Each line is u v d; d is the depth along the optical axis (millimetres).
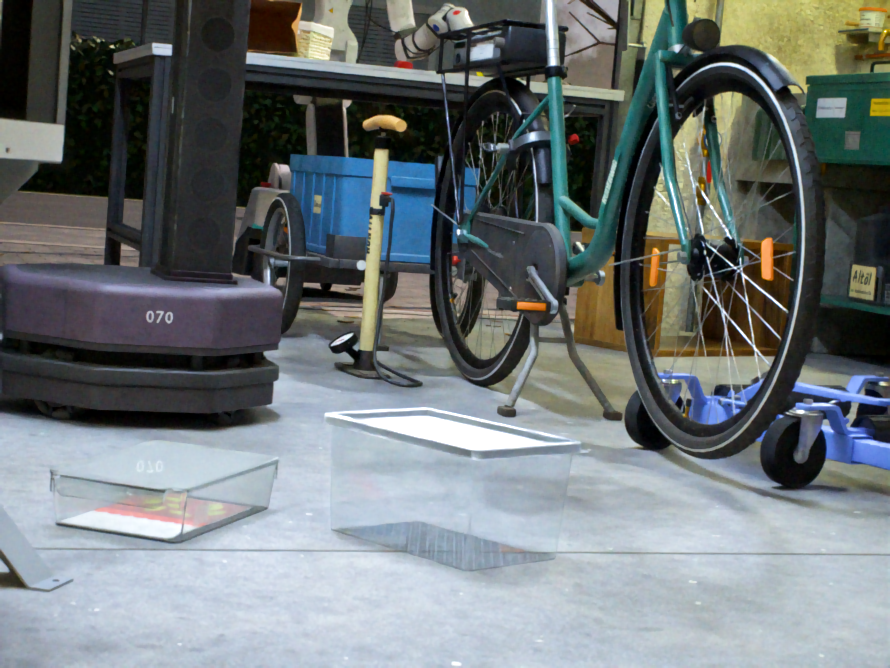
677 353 5293
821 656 1946
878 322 5877
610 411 3754
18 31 2055
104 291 3055
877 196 5820
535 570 2254
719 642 1970
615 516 2667
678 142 6230
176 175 3248
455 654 1831
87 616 1859
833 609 2176
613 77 6195
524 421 3622
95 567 2076
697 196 6221
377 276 4209
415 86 5544
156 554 2168
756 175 6113
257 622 1891
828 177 5734
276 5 5550
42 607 1880
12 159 2000
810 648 1977
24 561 1977
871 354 5882
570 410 3856
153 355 3134
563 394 4134
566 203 3723
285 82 5413
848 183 5761
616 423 3708
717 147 3224
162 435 3066
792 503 2911
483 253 4024
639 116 3398
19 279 3133
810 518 2787
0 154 1912
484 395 3993
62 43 2024
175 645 1778
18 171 2000
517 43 3932
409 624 1936
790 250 5575
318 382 3977
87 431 3042
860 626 2100
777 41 6312
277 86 6236
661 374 3381
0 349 3205
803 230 2790
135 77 5892
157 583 2024
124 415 3256
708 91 3142
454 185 4192
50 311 3100
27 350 3173
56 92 2030
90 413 3246
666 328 6300
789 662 1909
